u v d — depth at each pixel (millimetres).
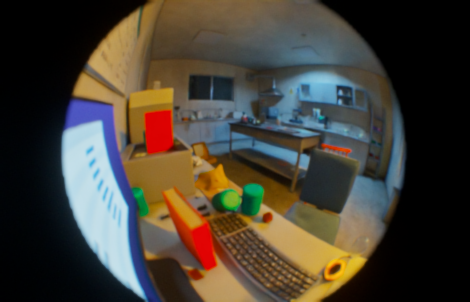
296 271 192
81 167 58
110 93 371
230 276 219
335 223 597
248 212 457
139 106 815
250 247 308
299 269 200
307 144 1742
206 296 140
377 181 1505
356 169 578
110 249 51
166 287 128
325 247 253
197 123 3689
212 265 239
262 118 2862
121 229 121
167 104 956
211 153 3569
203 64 3774
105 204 104
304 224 681
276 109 4579
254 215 463
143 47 952
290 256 267
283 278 183
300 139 1603
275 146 4390
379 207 779
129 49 416
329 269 147
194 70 3683
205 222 193
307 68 3252
